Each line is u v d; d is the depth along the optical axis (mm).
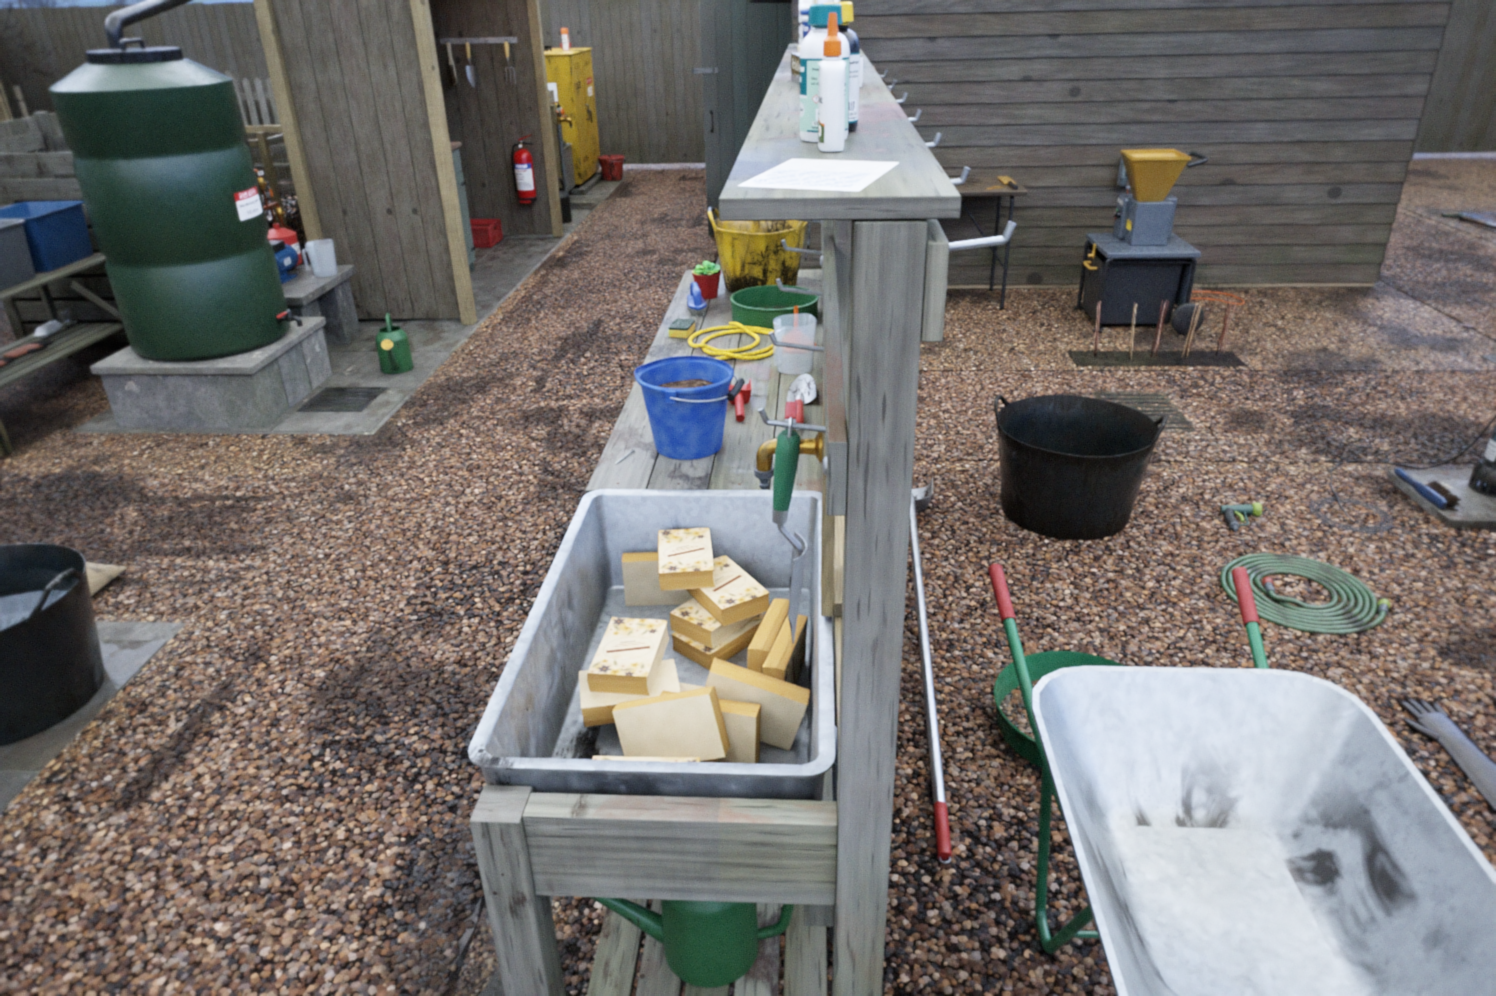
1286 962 1652
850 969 1440
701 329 3150
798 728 1792
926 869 2294
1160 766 1943
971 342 5636
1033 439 3954
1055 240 6443
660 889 1405
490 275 7193
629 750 1672
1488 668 2903
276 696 2913
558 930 2167
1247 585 2314
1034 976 2040
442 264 6018
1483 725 2692
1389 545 3535
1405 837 1654
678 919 1688
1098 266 5710
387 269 6054
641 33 10760
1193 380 5018
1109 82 6000
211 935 2175
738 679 1697
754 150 1220
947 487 4018
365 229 5949
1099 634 3099
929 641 3085
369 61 5513
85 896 2277
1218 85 5970
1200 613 3187
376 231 5950
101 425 4808
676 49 10814
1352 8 5743
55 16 11049
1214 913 1741
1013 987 2023
